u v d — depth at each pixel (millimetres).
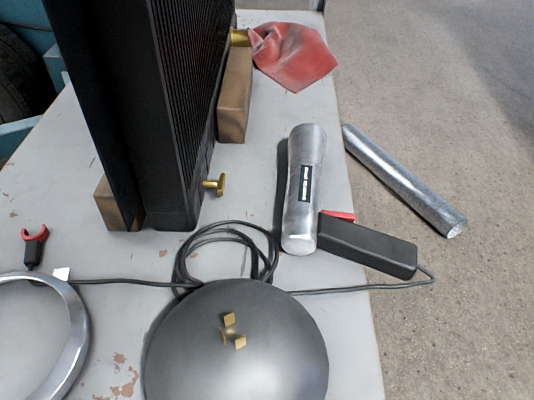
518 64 2185
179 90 424
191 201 487
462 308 1128
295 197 509
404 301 1144
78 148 654
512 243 1294
